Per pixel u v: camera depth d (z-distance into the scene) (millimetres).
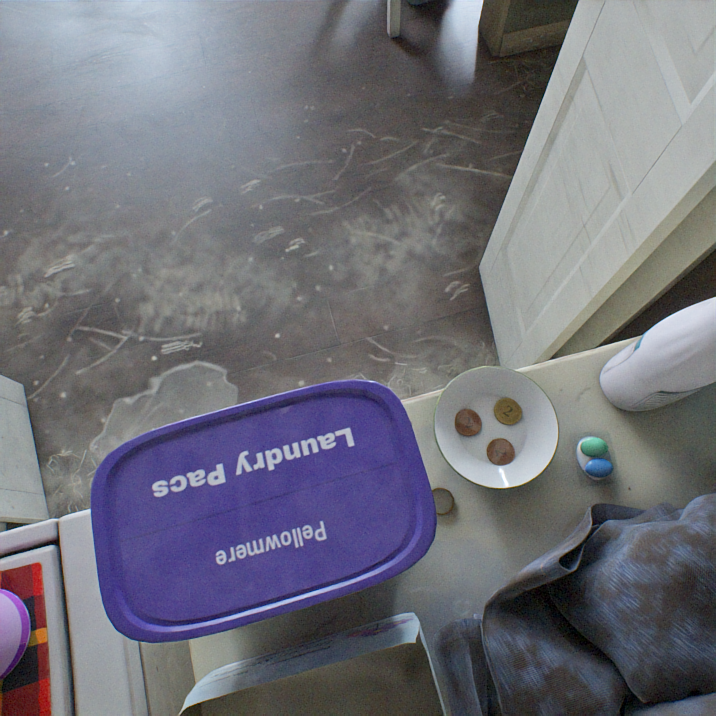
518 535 475
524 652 389
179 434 339
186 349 1512
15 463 1305
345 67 1819
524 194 1116
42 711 438
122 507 326
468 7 1894
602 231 813
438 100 1766
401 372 1476
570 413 508
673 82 601
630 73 677
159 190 1680
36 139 1755
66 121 1775
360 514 321
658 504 467
